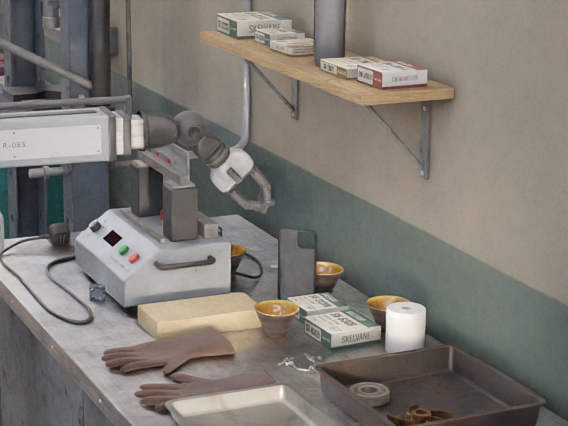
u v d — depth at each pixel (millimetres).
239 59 3866
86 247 3394
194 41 4132
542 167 2693
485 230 2886
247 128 3828
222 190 3210
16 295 3287
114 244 3324
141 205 3412
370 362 2824
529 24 2685
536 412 2633
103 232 3402
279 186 3720
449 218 3003
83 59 3895
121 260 3249
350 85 2933
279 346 3018
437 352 2883
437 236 3052
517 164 2765
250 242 3703
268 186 3232
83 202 3992
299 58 3216
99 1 3817
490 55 2810
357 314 3103
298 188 3623
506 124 2785
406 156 3135
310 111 3523
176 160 3662
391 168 3198
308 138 3546
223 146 3178
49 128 3008
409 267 3169
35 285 3356
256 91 3789
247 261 3555
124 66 4677
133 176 3421
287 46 3243
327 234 3505
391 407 2722
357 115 3313
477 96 2865
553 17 2616
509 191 2798
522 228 2770
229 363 2924
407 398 2764
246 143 3839
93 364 2904
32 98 4251
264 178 3228
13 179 4510
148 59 4475
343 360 2810
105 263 3281
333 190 3455
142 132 3095
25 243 3662
